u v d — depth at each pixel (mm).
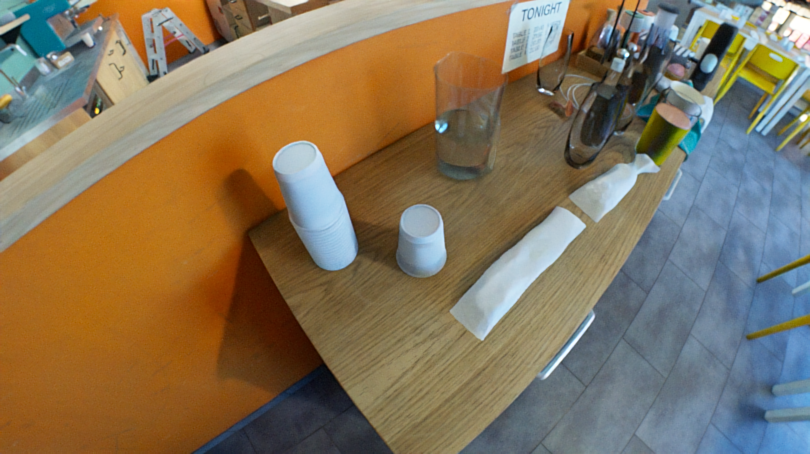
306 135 447
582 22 751
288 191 306
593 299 387
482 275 407
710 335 1100
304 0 1213
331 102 438
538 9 588
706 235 1429
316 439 1000
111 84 1471
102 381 415
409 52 466
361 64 426
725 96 2433
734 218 1487
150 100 290
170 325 474
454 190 509
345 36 365
